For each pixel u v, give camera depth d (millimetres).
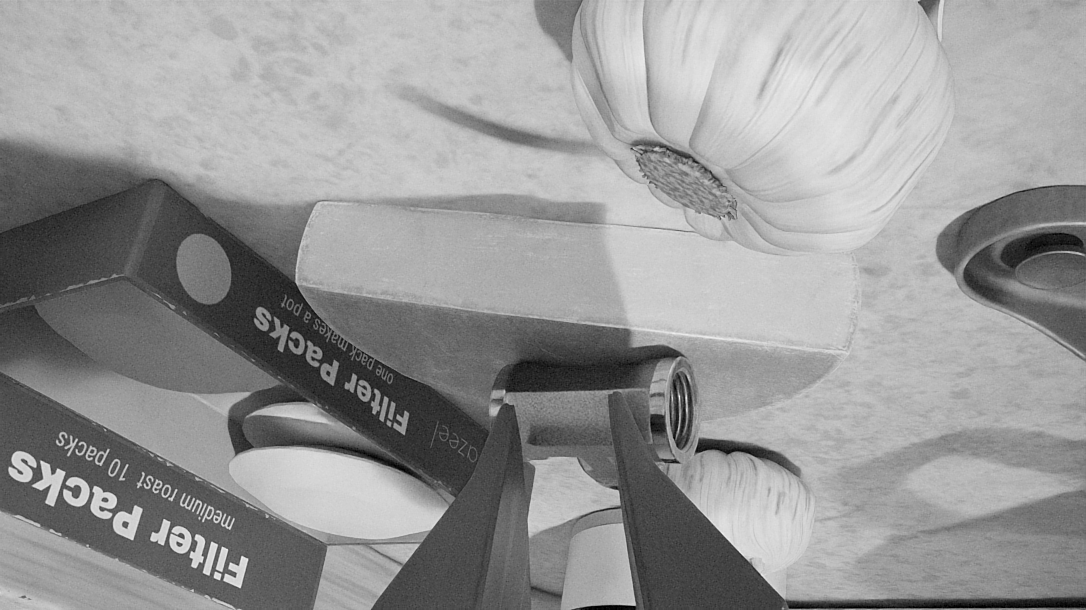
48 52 253
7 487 361
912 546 433
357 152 265
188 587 418
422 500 395
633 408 258
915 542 428
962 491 376
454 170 264
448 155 259
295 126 260
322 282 277
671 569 180
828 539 444
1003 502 378
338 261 279
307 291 280
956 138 221
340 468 381
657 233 268
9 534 426
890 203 155
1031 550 413
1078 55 195
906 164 151
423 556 197
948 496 382
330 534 484
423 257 275
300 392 328
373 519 408
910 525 413
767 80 142
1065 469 345
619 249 268
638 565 183
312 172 276
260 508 453
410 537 455
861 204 154
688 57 147
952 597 480
